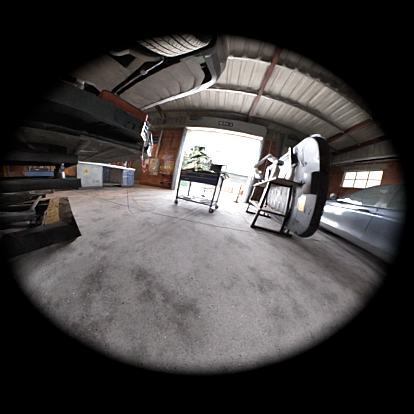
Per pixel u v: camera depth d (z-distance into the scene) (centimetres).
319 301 19.5
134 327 12.5
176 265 48.0
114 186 280.3
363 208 57.8
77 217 63.0
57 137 13.3
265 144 326.4
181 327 16.3
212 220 132.4
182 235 82.0
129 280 31.1
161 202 181.0
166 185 445.1
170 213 131.1
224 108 256.3
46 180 23.2
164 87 51.3
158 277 37.5
